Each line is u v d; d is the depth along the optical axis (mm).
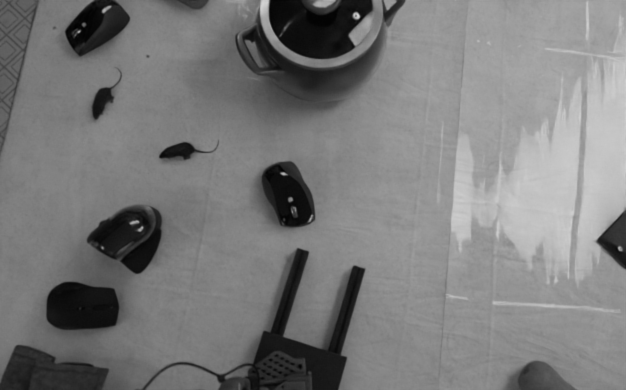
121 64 1020
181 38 1030
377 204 969
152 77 1015
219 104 1005
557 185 976
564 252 953
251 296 937
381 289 940
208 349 920
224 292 938
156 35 1031
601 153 988
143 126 996
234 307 934
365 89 1011
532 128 997
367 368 915
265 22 869
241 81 1014
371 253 952
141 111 1002
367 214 965
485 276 945
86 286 927
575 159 986
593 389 909
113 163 983
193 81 1013
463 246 954
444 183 976
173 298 936
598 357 919
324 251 953
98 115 987
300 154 987
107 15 1000
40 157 984
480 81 1015
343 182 977
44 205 967
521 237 958
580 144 991
